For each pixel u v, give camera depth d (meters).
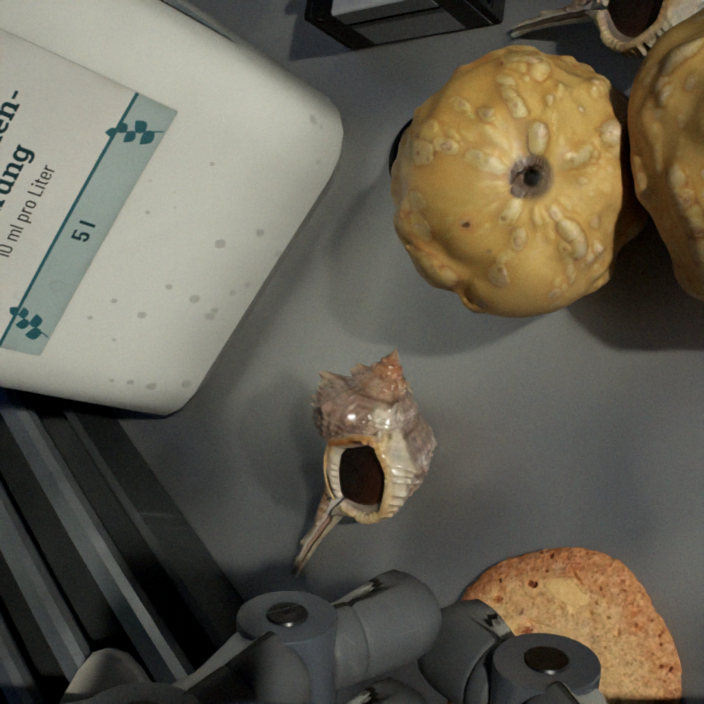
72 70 0.233
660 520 0.232
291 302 0.325
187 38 0.258
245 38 0.367
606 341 0.250
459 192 0.199
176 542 0.322
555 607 0.237
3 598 0.399
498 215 0.199
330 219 0.320
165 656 0.290
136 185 0.267
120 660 0.295
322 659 0.144
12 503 0.406
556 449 0.254
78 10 0.228
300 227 0.318
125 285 0.286
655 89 0.187
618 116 0.207
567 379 0.255
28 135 0.237
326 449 0.266
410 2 0.284
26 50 0.222
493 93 0.200
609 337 0.250
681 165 0.183
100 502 0.366
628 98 0.222
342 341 0.307
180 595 0.329
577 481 0.248
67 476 0.343
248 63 0.278
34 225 0.254
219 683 0.129
